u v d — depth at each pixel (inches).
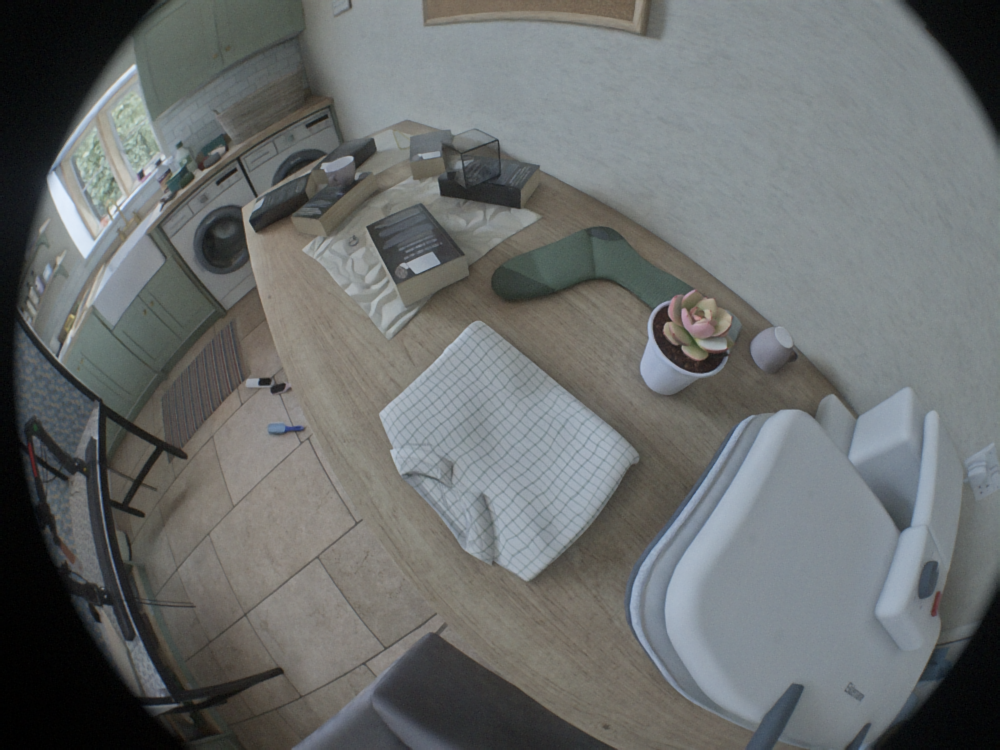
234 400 48.98
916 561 3.47
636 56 12.59
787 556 5.86
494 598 10.56
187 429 43.88
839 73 5.19
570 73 16.37
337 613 33.17
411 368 15.46
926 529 3.89
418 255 16.76
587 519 11.54
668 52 11.15
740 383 15.54
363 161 26.80
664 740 6.39
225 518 37.11
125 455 35.96
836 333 13.97
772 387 15.45
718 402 14.97
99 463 12.92
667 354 12.42
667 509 12.43
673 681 5.65
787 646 4.42
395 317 16.93
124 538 22.81
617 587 10.82
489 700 17.07
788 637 4.58
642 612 6.68
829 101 6.79
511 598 10.59
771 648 4.52
